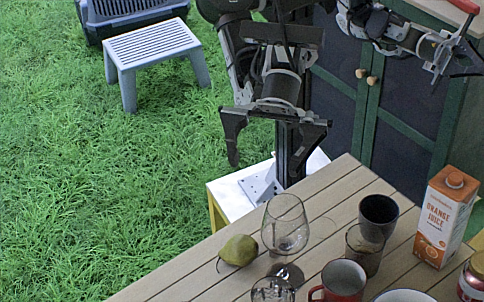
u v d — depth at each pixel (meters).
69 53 3.154
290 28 0.912
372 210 1.356
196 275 1.318
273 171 1.706
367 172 1.503
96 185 2.454
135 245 2.245
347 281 1.276
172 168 2.505
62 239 2.278
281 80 0.952
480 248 1.622
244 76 1.142
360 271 1.223
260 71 1.072
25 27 3.338
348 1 1.408
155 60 2.683
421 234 1.265
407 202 1.429
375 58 1.882
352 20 1.479
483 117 1.831
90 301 2.049
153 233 2.281
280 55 0.965
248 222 1.413
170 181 2.457
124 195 2.397
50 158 2.586
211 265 1.334
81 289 2.115
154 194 2.378
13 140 2.683
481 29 1.524
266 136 2.636
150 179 2.453
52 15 3.378
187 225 2.298
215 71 2.925
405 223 1.385
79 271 2.186
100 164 2.540
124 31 3.052
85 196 2.394
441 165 1.859
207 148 2.555
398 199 1.436
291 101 0.948
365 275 1.200
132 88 2.712
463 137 1.822
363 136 2.116
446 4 1.613
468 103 1.715
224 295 1.278
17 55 3.103
